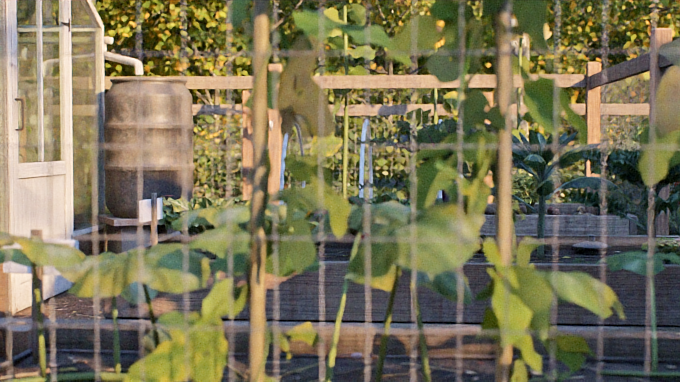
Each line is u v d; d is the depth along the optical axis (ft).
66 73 20.692
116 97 21.833
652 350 6.337
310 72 4.689
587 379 6.247
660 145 5.100
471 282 10.455
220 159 33.453
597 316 10.377
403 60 4.786
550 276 4.777
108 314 10.750
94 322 7.109
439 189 5.415
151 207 11.100
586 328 6.903
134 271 5.084
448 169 4.415
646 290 10.327
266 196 5.125
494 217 16.928
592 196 11.446
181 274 5.037
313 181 4.631
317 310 10.588
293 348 7.002
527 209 18.470
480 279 10.446
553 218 16.856
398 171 35.972
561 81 23.123
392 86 23.412
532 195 18.228
